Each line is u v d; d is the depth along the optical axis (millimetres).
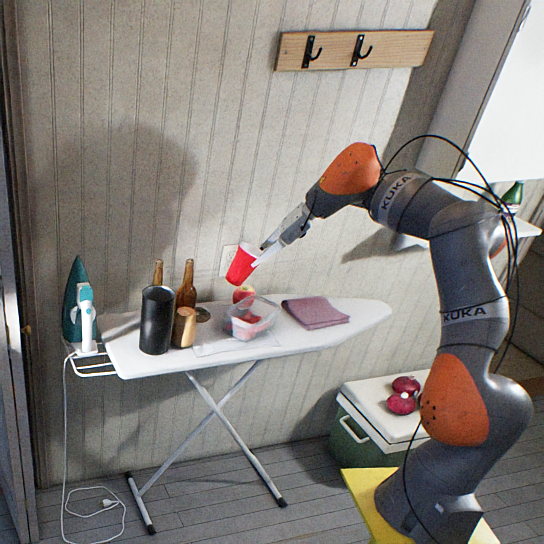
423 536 1490
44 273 1892
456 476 1414
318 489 2607
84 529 2412
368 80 1752
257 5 1539
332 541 2392
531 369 3336
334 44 1639
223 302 2108
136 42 1521
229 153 1788
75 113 1597
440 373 1330
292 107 1745
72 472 2569
